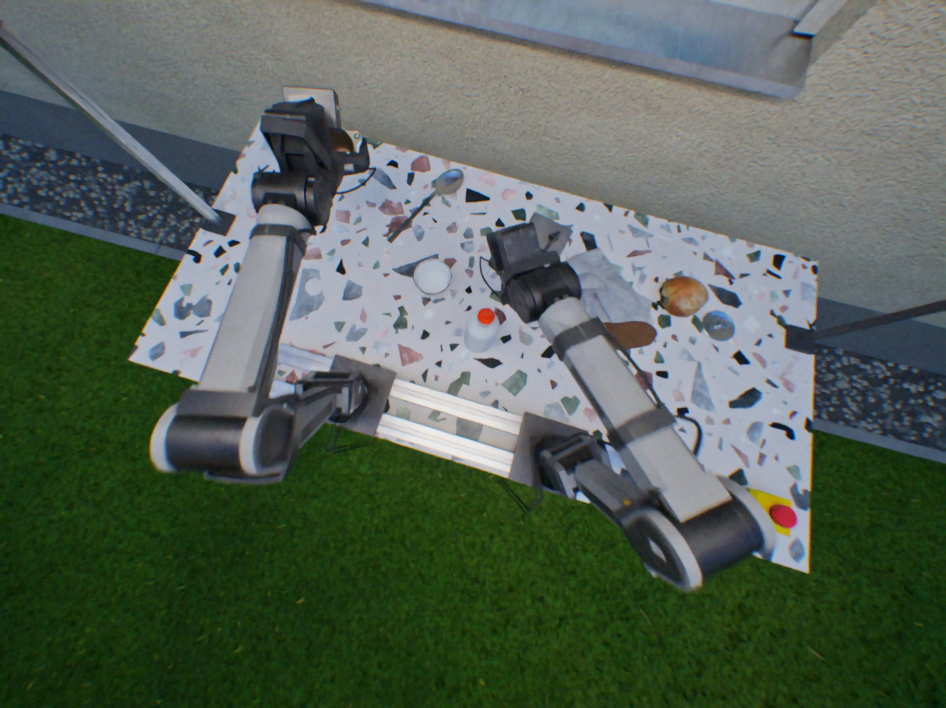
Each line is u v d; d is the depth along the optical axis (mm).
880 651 1310
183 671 1228
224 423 287
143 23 927
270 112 386
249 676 1230
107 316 1537
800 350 806
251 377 307
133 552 1314
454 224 873
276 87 1009
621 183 1010
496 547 1354
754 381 795
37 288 1559
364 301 814
